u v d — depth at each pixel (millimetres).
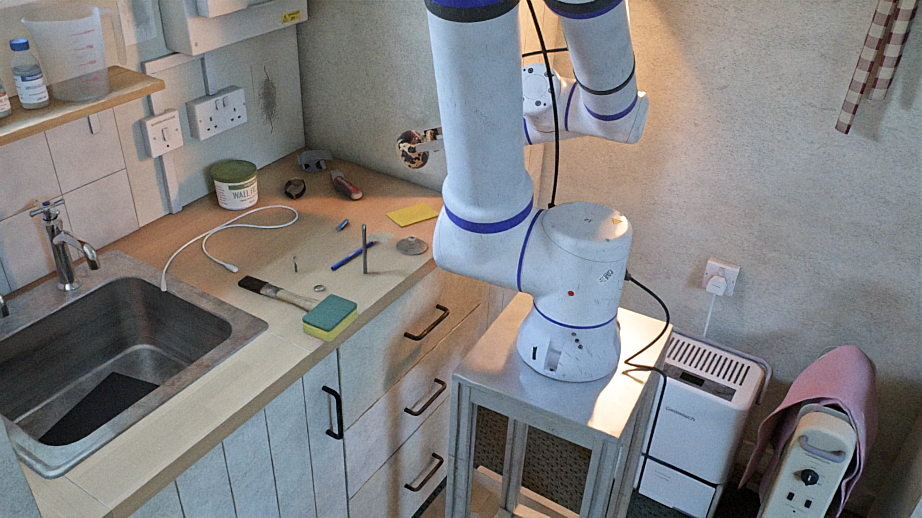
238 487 1317
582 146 2166
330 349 1406
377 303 1499
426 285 1678
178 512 1198
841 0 1648
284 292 1481
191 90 1693
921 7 1573
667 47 1904
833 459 1609
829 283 1953
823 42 1706
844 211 1850
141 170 1647
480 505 2183
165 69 1615
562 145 2200
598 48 1088
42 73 1385
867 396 1744
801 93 1781
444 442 2076
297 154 2040
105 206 1589
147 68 1556
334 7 1811
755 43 1786
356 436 1626
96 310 1502
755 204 1965
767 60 1789
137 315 1572
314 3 1839
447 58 1044
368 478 1743
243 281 1509
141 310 1567
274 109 1937
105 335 1536
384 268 1591
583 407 1315
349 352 1487
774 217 1953
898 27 1567
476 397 1379
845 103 1690
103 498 1067
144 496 1101
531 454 2359
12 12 1303
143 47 1551
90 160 1523
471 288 1894
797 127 1821
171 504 1177
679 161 2026
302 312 1452
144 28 1536
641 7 1894
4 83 1332
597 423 1284
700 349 2054
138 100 1583
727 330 2181
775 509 1802
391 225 1742
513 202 1252
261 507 1400
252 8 1597
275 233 1692
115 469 1112
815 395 1707
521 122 1164
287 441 1403
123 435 1169
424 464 2004
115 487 1084
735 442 1933
